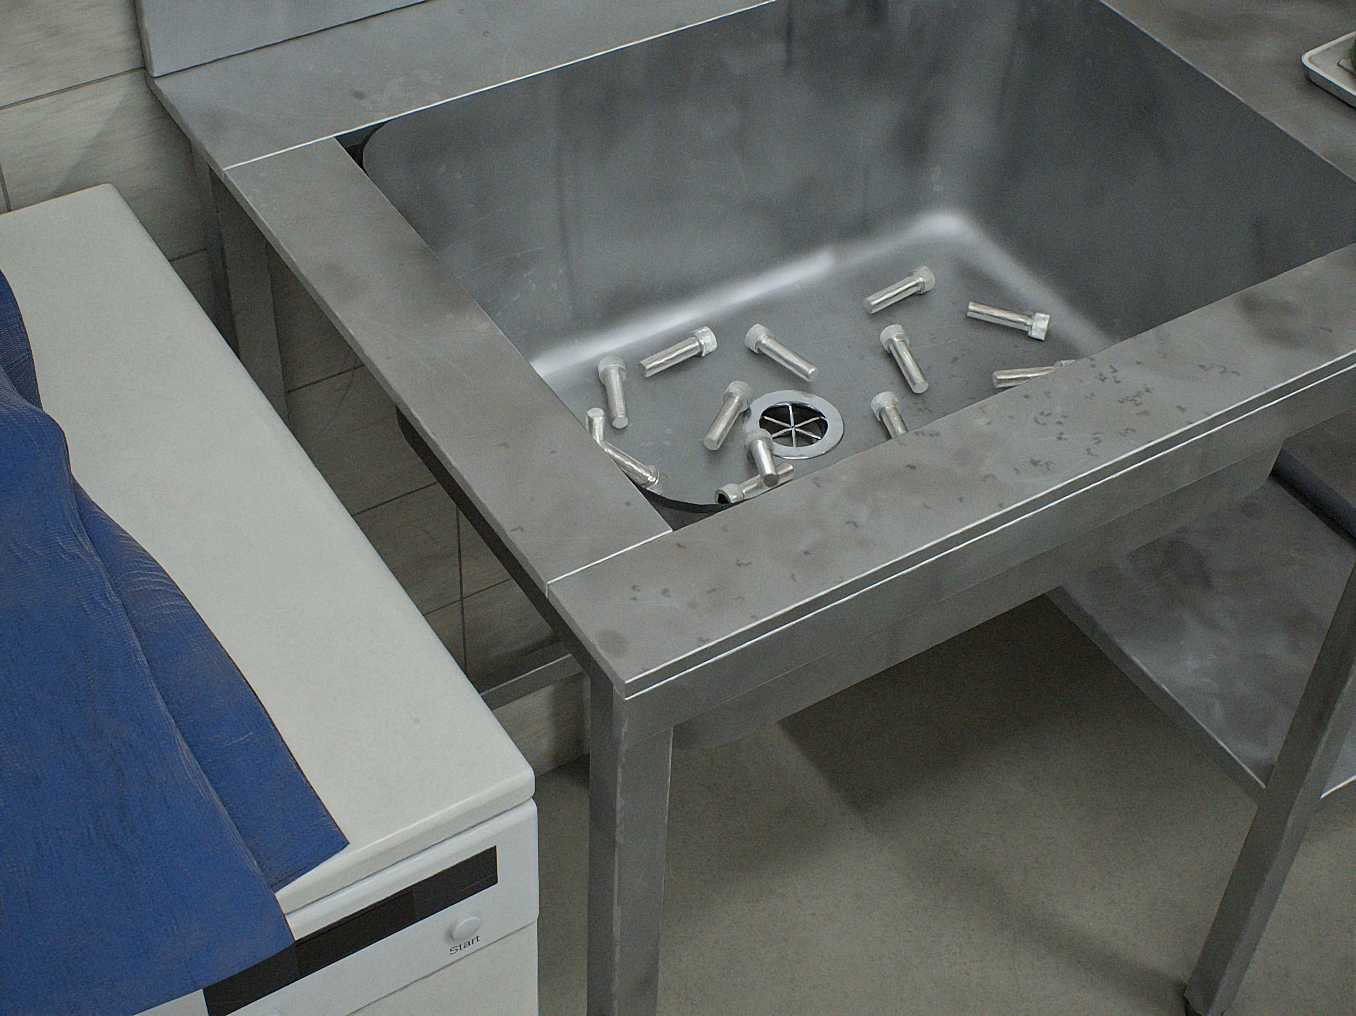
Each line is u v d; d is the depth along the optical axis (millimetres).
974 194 1548
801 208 1491
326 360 1510
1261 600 1773
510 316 1395
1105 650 1750
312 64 1281
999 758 2051
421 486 1654
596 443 1043
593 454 1037
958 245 1554
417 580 1725
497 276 1367
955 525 1010
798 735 2063
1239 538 1826
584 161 1349
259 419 1120
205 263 1392
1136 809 2012
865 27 1418
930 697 2105
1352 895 1948
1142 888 1945
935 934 1900
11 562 972
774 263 1504
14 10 1199
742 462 1382
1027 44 1449
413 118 1252
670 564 984
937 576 1023
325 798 939
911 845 1971
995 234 1544
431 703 982
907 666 2134
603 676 992
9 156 1258
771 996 1846
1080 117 1427
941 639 1231
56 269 1206
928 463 1041
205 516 1065
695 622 958
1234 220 1331
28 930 845
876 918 1910
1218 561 1805
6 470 984
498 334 1101
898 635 1197
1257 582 1788
